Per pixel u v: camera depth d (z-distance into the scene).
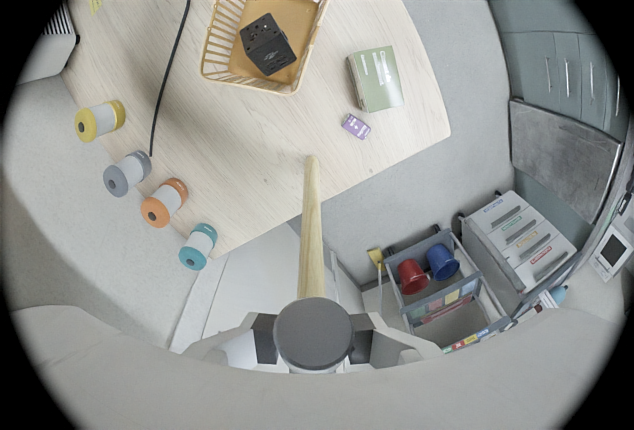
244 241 0.462
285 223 1.062
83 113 0.164
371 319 0.074
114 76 0.212
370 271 1.747
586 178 0.437
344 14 0.214
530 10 0.305
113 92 0.229
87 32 0.130
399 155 0.354
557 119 0.519
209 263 0.484
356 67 0.225
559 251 0.624
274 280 0.738
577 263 0.583
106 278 0.226
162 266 0.360
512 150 1.037
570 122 0.438
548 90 0.489
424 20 0.671
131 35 0.177
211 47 0.228
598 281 0.457
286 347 0.056
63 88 0.170
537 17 0.298
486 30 0.634
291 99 0.292
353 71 0.247
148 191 0.367
